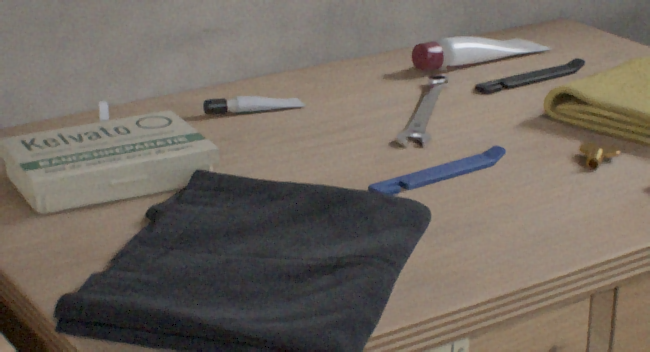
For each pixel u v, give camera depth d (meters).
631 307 0.871
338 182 0.930
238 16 1.122
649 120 0.983
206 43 1.114
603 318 0.861
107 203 0.899
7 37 1.019
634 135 0.995
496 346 0.814
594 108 1.011
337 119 1.045
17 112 1.042
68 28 1.045
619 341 0.875
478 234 0.850
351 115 1.053
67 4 1.038
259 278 0.774
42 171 0.880
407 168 0.952
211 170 0.925
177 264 0.791
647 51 1.207
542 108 1.066
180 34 1.099
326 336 0.701
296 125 1.034
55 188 0.874
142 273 0.781
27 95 1.042
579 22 1.327
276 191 0.876
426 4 1.221
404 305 0.763
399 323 0.744
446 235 0.849
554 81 1.128
